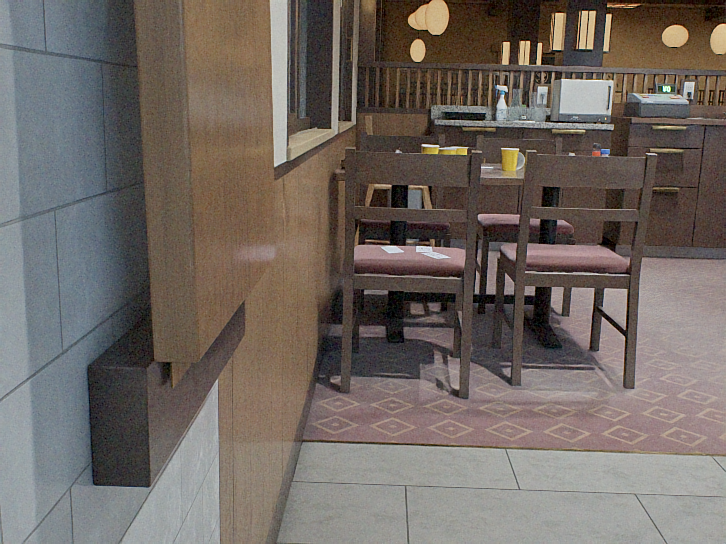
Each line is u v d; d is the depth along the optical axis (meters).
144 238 0.721
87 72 0.571
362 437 2.365
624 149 5.356
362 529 1.850
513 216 3.978
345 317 2.711
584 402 2.699
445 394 2.740
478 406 2.637
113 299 0.642
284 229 1.754
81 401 0.579
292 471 2.084
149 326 0.691
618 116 5.731
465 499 2.005
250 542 1.403
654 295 4.324
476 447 2.315
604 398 2.742
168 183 0.556
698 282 4.692
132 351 0.621
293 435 2.081
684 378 2.972
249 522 1.385
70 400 0.559
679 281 4.706
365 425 2.455
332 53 3.115
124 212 0.663
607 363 3.126
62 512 0.550
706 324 3.751
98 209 0.602
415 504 1.973
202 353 0.592
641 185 2.708
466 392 2.703
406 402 2.656
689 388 2.864
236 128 0.722
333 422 2.472
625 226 5.392
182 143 0.550
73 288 0.558
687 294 4.370
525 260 2.803
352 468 2.161
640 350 3.310
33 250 0.492
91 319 0.595
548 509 1.966
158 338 0.580
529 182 2.708
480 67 5.708
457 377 2.917
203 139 0.591
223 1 0.661
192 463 0.938
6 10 0.447
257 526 1.483
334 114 3.352
